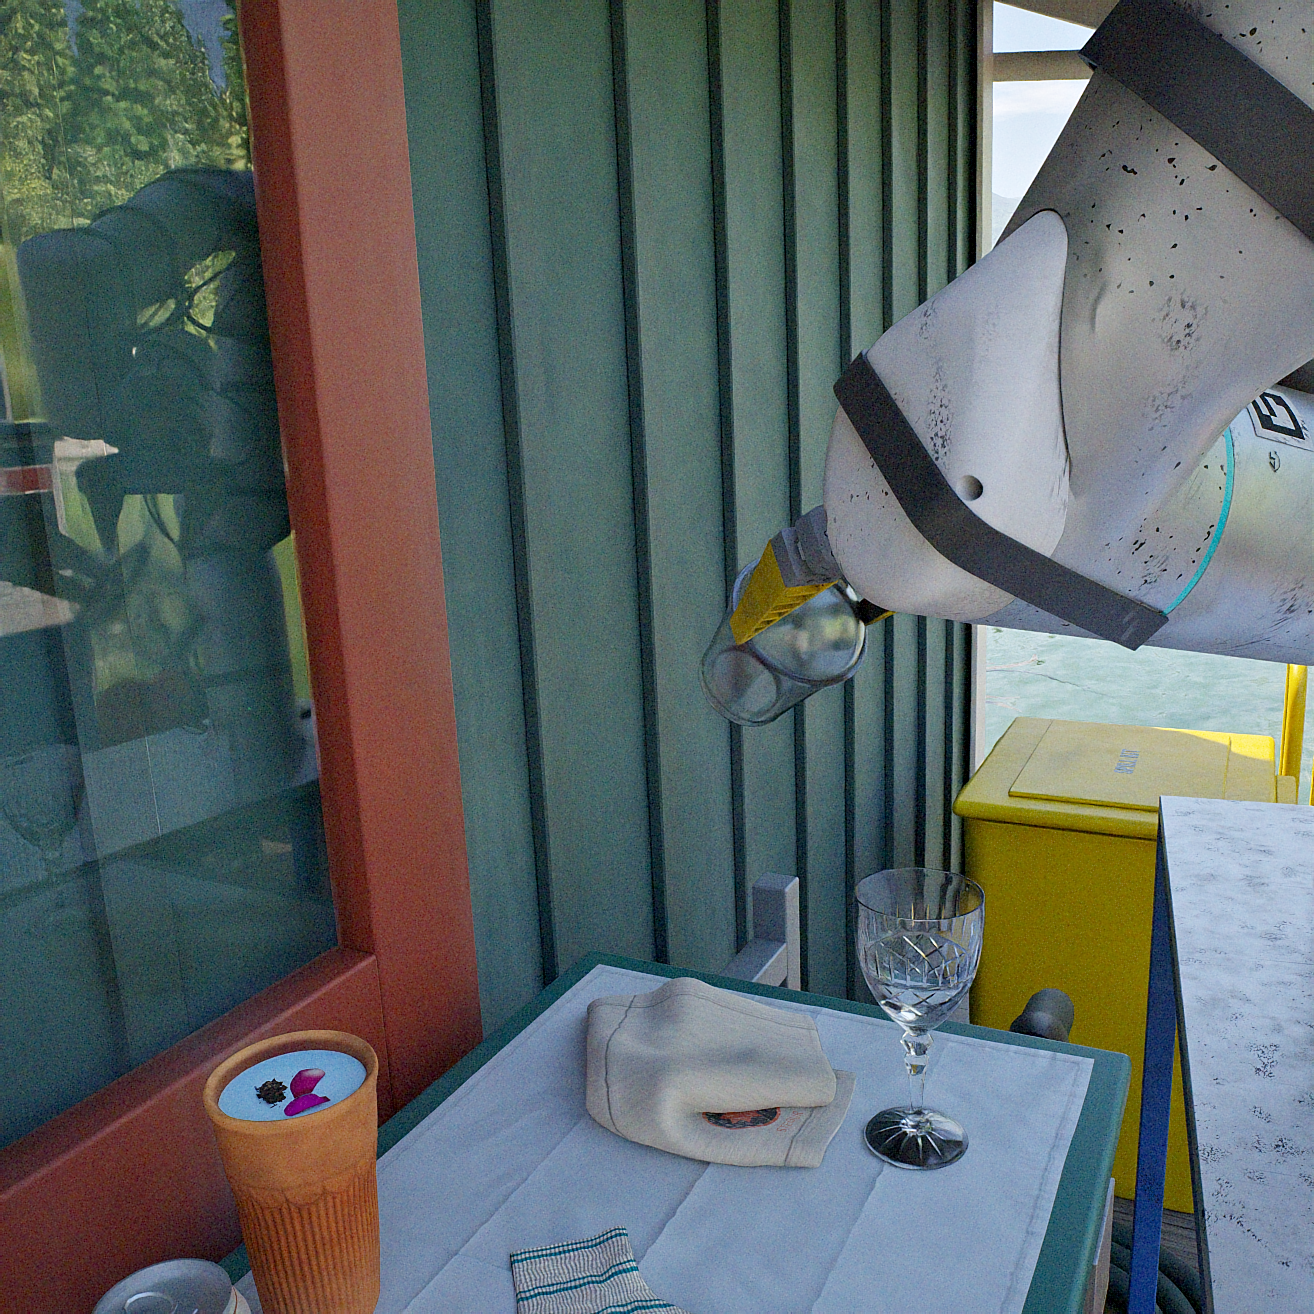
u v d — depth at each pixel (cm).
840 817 211.1
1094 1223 66.6
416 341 87.1
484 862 112.6
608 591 130.8
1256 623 39.6
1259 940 101.3
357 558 82.9
